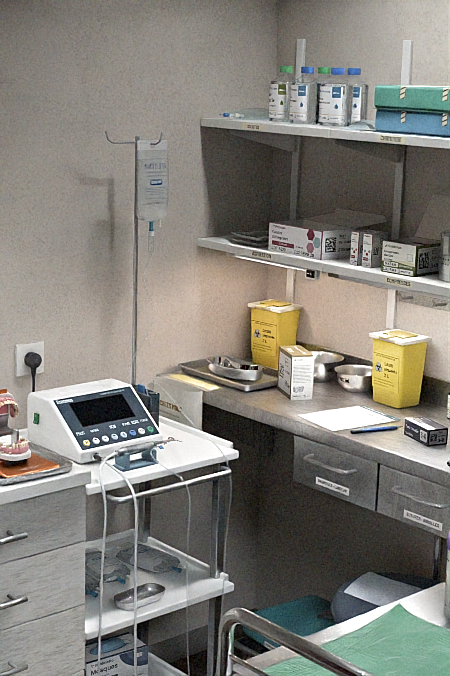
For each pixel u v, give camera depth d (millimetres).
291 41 3461
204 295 3498
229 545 3753
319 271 3130
